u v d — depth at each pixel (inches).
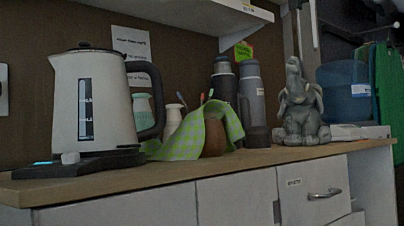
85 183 16.93
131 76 40.12
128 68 27.34
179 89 45.33
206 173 22.96
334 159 36.84
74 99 24.19
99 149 23.80
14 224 17.13
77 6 36.10
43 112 32.75
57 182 17.40
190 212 21.65
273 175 28.52
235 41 49.68
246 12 41.69
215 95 45.51
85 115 23.93
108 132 24.23
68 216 16.20
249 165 26.35
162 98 27.95
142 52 41.54
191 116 30.60
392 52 81.30
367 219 54.39
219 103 31.32
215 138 30.25
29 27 32.45
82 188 16.80
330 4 82.58
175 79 44.98
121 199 18.26
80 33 36.10
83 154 23.56
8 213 17.71
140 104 36.38
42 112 32.68
